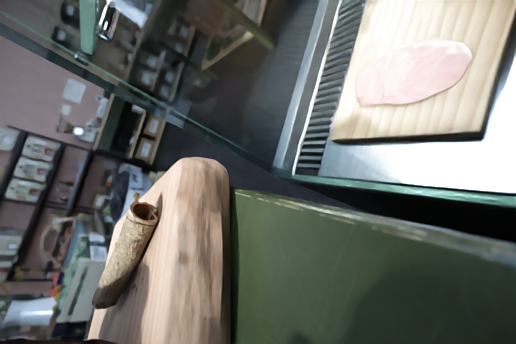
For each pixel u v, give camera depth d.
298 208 0.131
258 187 1.680
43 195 3.288
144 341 0.144
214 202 0.172
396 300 0.084
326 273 0.108
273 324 0.123
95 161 3.890
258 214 0.155
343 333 0.095
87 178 3.852
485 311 0.068
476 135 0.278
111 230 2.585
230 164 2.070
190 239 0.155
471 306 0.070
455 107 0.292
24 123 3.380
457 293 0.073
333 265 0.106
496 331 0.066
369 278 0.093
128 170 2.562
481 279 0.070
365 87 0.387
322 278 0.108
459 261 0.075
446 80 0.305
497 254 0.070
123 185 2.223
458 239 0.077
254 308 0.136
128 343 0.164
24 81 3.342
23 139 3.123
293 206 0.134
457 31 0.315
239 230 0.167
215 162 0.193
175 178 0.180
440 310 0.075
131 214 0.173
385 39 0.394
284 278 0.125
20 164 3.399
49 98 3.496
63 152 3.646
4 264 3.104
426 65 0.322
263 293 0.134
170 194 0.179
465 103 0.285
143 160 4.290
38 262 3.627
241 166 1.925
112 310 0.216
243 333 0.137
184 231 0.157
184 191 0.172
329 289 0.105
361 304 0.093
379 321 0.087
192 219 0.162
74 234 1.561
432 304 0.077
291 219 0.133
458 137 0.293
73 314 1.162
